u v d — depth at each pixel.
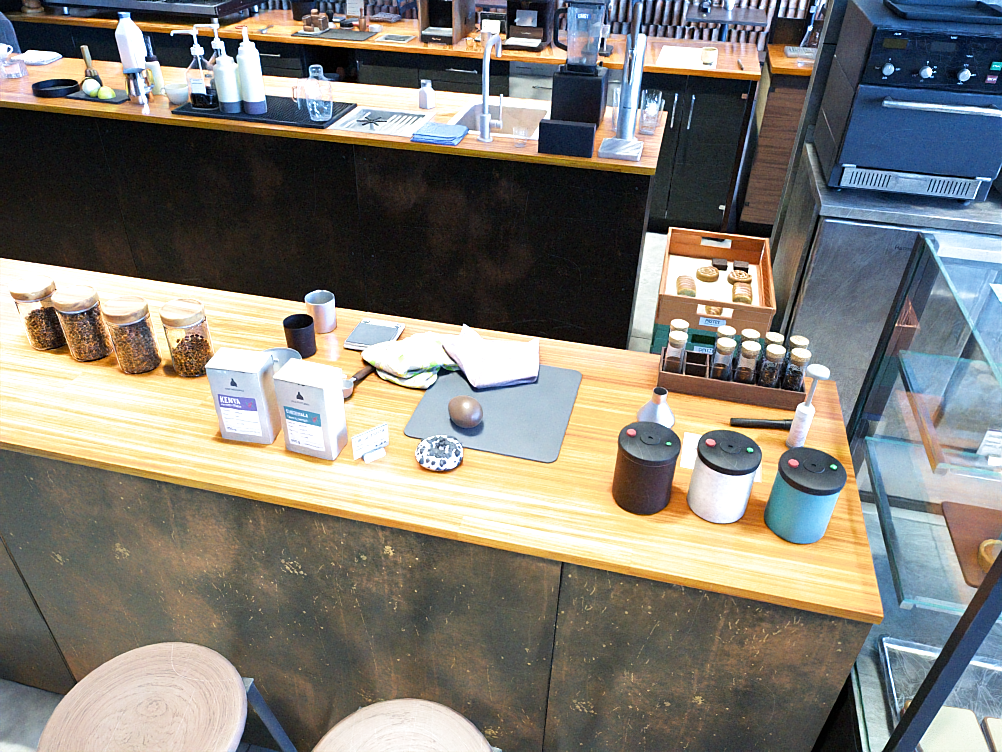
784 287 2.800
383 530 1.274
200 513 1.368
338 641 1.494
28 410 1.442
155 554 1.476
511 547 1.204
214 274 3.128
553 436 1.407
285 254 2.988
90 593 1.617
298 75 4.278
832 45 2.683
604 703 1.398
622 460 1.218
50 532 1.521
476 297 2.889
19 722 1.878
